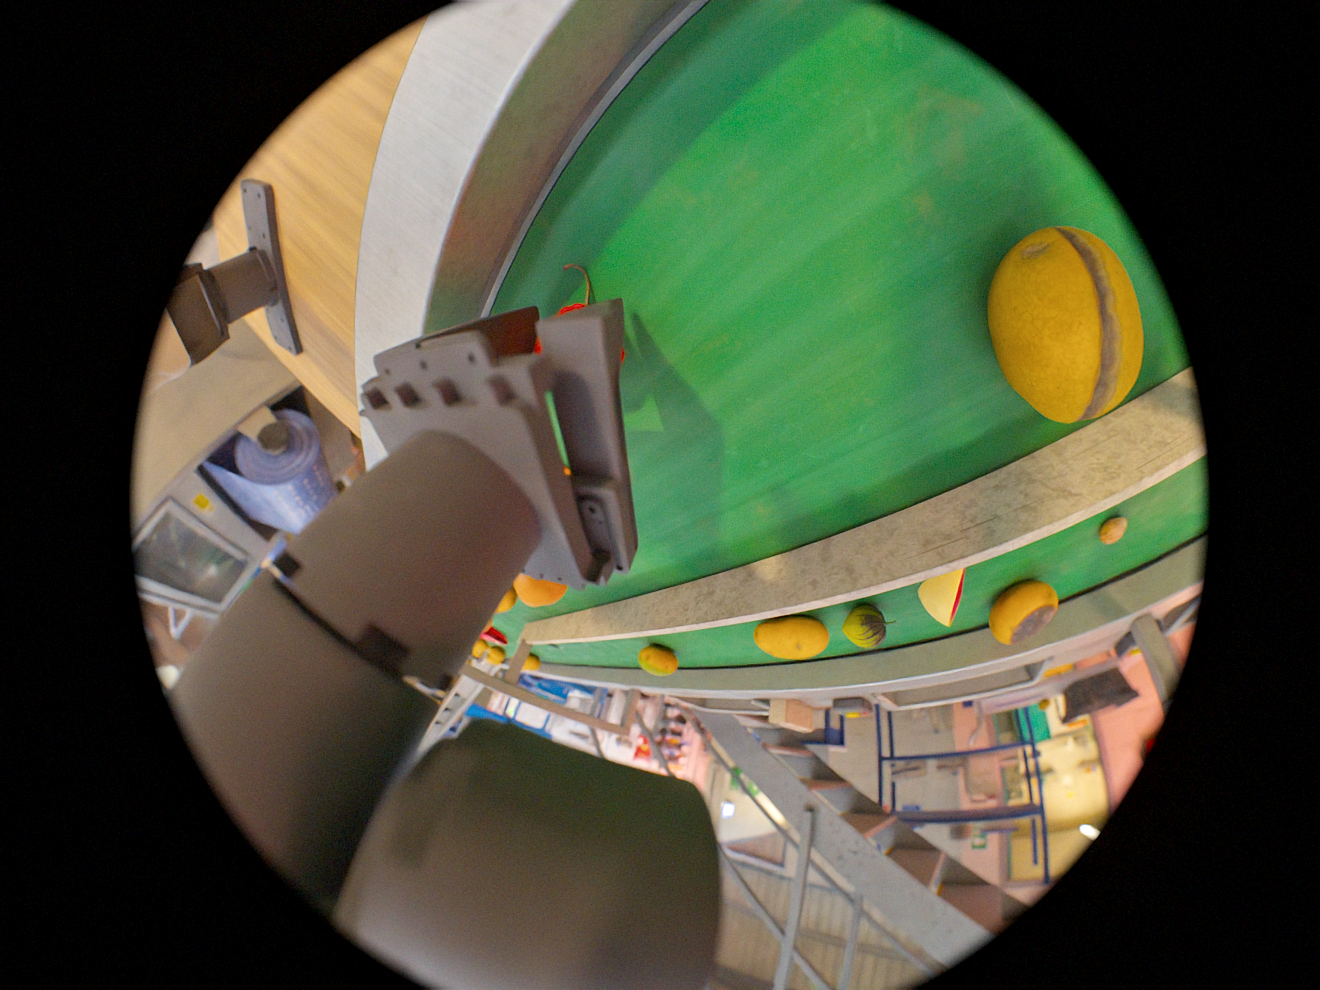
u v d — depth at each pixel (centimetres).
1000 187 5.4
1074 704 56.4
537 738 5.0
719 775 365.6
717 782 359.2
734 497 21.9
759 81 5.8
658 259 12.0
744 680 49.7
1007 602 19.9
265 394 75.1
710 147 8.1
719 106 6.8
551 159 9.4
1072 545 15.4
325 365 22.1
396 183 6.5
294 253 12.6
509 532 7.6
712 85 6.2
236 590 94.1
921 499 17.6
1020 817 59.5
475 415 6.7
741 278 11.8
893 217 8.2
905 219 8.0
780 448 17.9
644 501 24.5
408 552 5.1
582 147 8.6
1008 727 277.1
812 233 9.7
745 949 281.7
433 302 10.8
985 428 12.8
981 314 9.3
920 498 17.6
